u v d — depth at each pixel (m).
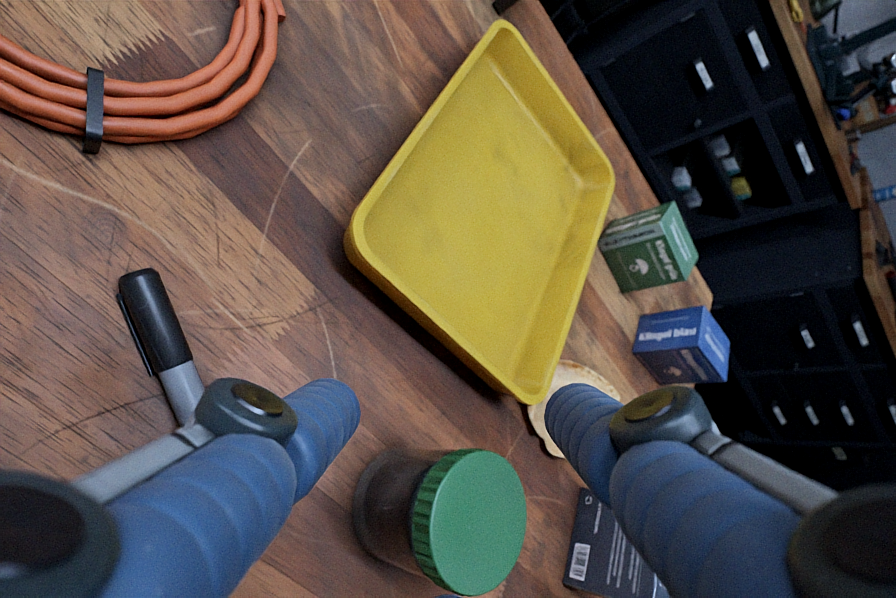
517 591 0.349
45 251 0.207
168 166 0.247
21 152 0.208
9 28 0.212
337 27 0.334
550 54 0.514
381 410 0.303
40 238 0.207
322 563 0.261
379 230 0.324
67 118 0.209
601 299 0.491
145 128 0.228
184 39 0.263
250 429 0.069
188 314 0.241
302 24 0.316
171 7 0.262
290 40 0.308
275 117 0.291
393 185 0.339
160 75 0.252
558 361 0.407
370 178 0.330
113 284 0.222
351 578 0.270
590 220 0.454
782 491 0.051
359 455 0.288
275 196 0.282
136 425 0.218
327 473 0.273
